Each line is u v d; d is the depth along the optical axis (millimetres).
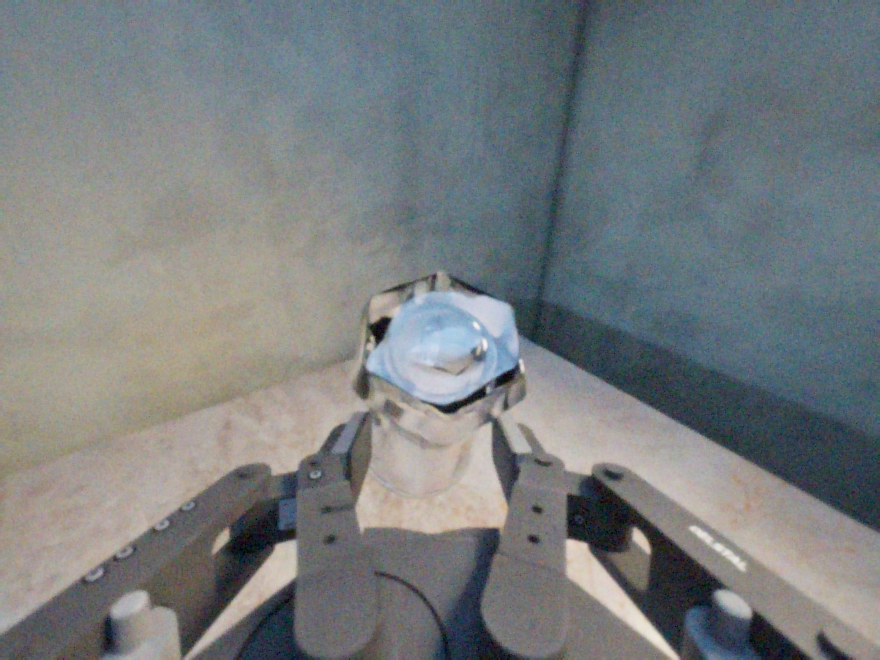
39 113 429
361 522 437
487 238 952
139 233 526
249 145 564
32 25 402
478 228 919
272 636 55
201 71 499
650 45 767
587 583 377
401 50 644
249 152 568
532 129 899
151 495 470
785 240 673
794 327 695
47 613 57
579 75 907
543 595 52
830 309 648
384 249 780
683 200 792
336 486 83
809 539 420
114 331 553
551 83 878
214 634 338
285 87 563
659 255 863
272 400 642
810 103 603
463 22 691
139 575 64
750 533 426
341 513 74
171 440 556
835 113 584
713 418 860
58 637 53
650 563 79
